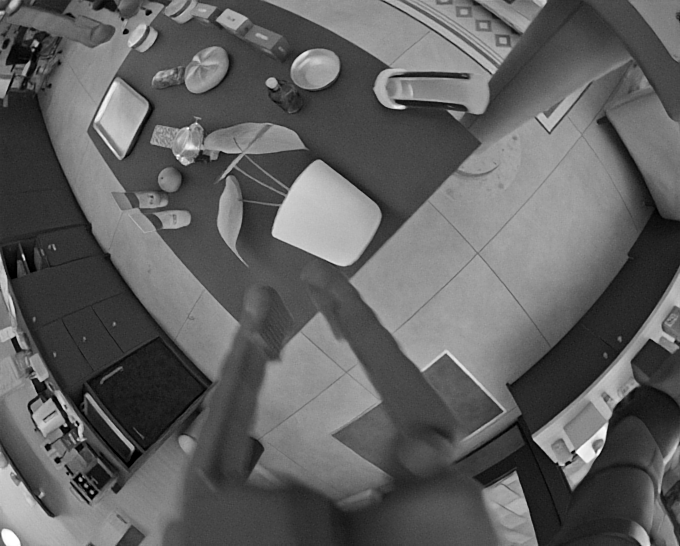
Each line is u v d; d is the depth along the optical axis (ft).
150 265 4.976
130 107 1.485
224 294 1.710
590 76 0.722
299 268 1.570
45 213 3.818
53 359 2.647
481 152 3.040
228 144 1.149
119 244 5.053
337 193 1.100
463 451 4.746
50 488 1.736
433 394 0.264
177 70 1.267
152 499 3.327
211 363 5.260
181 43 1.302
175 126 1.482
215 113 1.418
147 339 4.644
